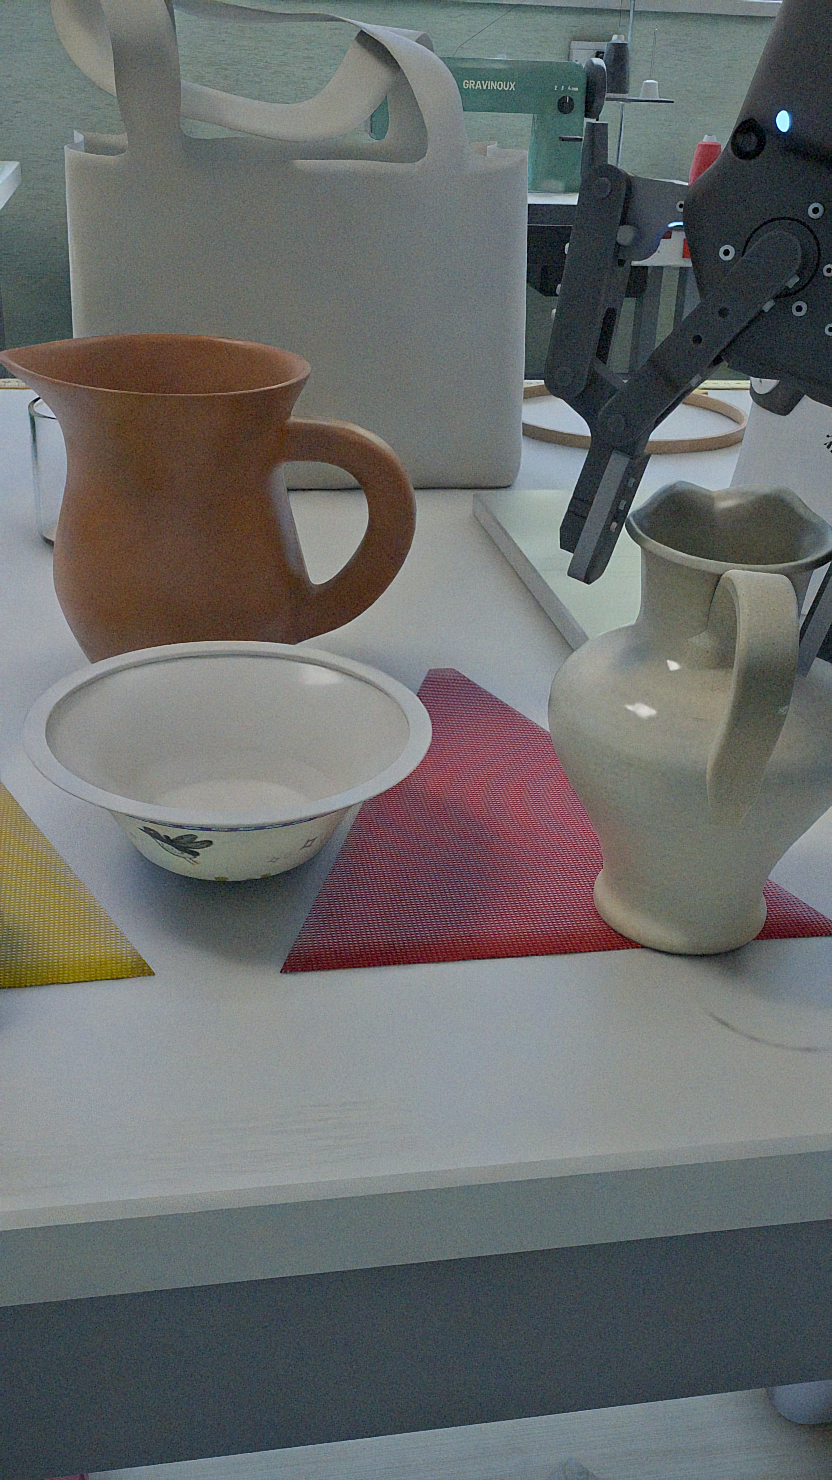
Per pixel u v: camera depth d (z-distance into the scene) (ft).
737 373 11.314
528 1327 1.428
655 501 1.374
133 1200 1.121
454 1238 1.186
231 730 1.671
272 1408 1.414
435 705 1.969
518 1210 1.185
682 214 1.210
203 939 1.445
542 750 1.856
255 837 1.417
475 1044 1.311
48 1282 1.131
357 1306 1.374
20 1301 1.134
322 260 2.621
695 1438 3.111
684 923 1.439
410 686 2.030
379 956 1.426
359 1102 1.234
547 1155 1.184
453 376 2.813
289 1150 1.177
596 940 1.467
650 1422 3.142
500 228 2.709
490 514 2.630
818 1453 3.089
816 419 2.144
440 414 2.847
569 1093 1.255
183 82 2.506
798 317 1.187
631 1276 1.422
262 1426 1.423
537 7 9.917
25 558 2.449
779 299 1.189
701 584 1.293
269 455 1.779
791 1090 1.271
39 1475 1.399
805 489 2.179
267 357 1.900
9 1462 1.384
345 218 2.590
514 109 8.799
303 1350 1.387
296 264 2.618
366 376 2.765
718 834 1.330
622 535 2.537
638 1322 1.452
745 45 10.261
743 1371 1.513
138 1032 1.307
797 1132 1.221
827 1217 1.253
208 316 2.665
